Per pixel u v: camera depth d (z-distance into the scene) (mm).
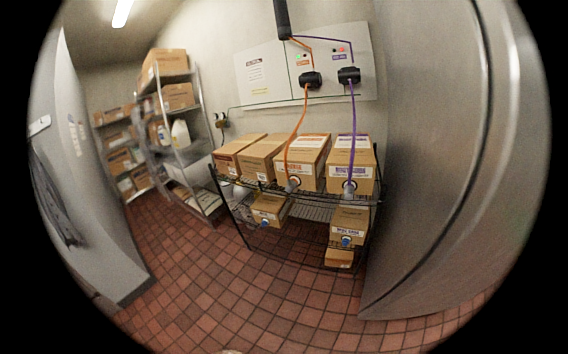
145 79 1136
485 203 64
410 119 391
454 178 147
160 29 1466
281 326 433
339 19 720
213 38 1125
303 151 696
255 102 1124
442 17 119
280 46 906
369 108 826
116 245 419
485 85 75
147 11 934
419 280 133
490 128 73
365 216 658
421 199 265
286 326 433
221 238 1286
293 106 1027
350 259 706
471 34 71
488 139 77
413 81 334
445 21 116
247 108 1173
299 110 1019
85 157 599
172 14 1270
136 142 2110
